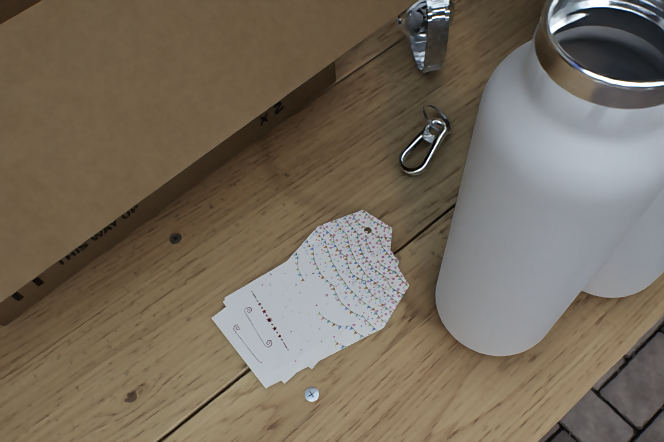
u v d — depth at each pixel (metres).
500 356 0.364
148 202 0.410
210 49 0.290
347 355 0.370
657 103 0.172
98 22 0.273
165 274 0.403
